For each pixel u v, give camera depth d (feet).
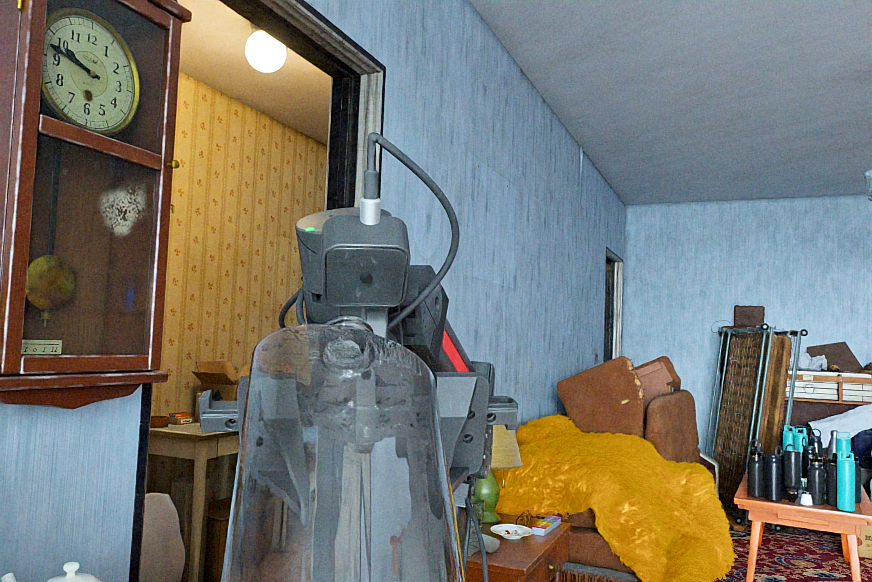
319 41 6.296
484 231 9.823
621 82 11.807
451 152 8.670
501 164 10.490
